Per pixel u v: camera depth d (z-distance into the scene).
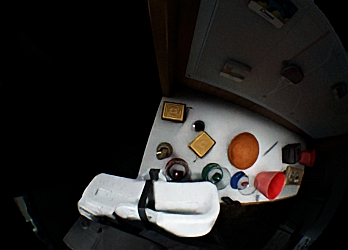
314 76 0.091
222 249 0.240
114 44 1.168
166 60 0.182
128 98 1.244
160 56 0.174
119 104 1.226
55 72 0.693
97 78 1.158
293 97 0.188
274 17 0.058
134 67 1.326
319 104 0.131
